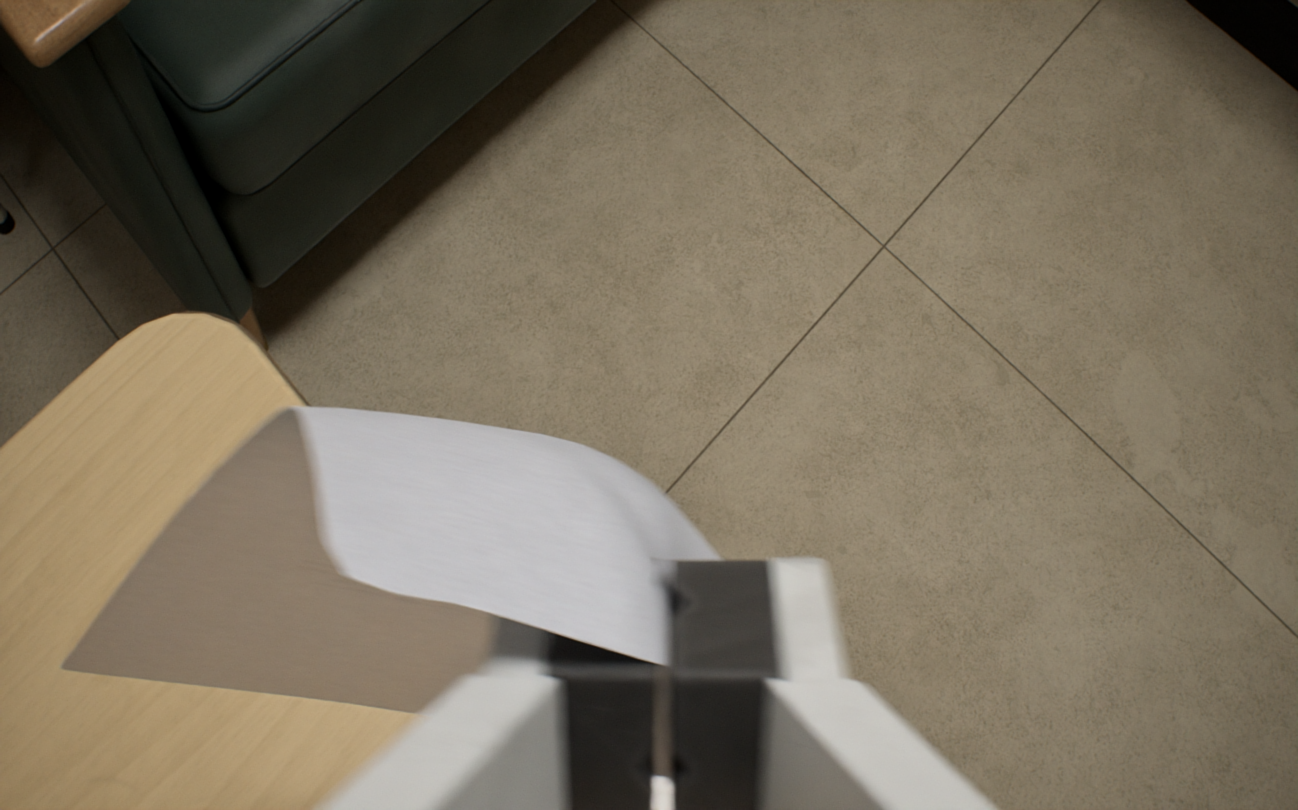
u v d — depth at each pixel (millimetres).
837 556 1259
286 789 426
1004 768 1172
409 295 1368
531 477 95
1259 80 1581
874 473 1302
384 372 1325
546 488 94
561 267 1394
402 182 1435
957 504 1291
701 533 1263
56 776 423
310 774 429
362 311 1357
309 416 97
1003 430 1332
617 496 102
